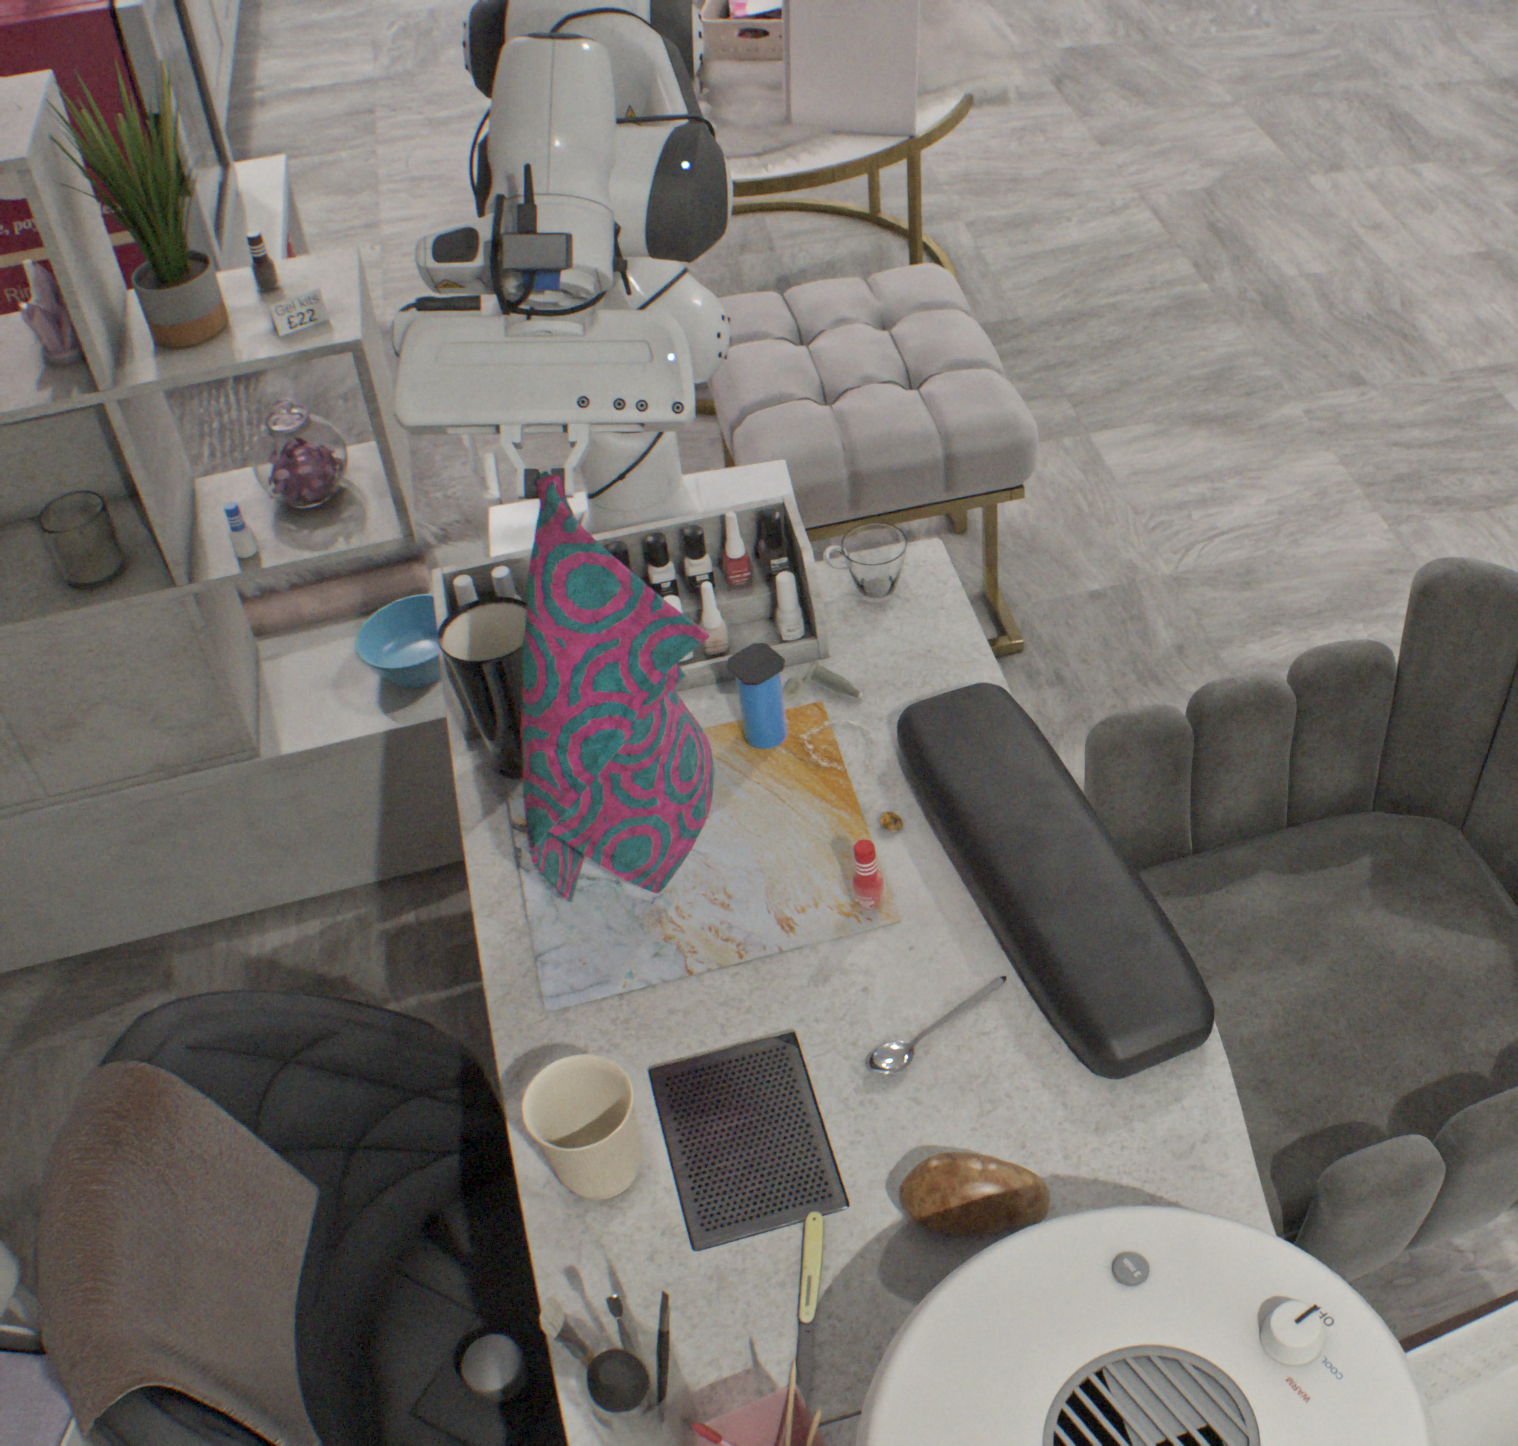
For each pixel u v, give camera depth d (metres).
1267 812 1.930
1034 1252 1.036
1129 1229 1.054
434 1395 1.403
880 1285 1.199
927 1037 1.351
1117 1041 1.311
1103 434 3.207
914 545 1.763
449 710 1.544
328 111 3.941
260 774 2.124
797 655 1.619
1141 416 3.258
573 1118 1.230
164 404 1.938
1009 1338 0.991
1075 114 4.141
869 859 1.386
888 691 1.614
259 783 2.132
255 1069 1.276
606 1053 1.308
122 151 2.290
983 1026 1.364
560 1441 1.386
